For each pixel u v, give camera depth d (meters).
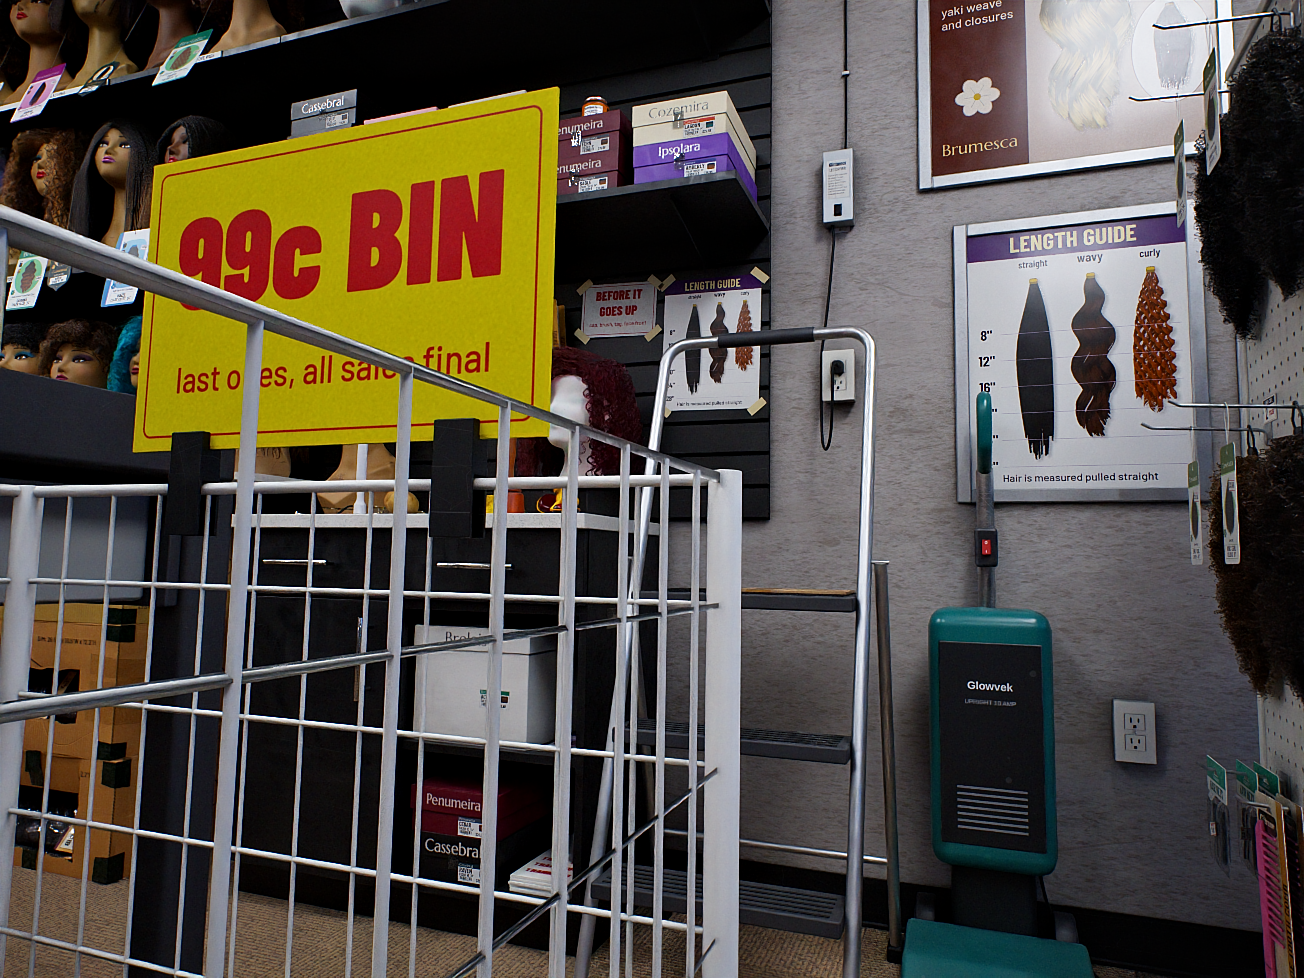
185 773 0.700
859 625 1.456
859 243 1.951
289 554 1.890
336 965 1.590
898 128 1.945
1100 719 1.693
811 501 1.933
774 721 1.915
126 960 0.479
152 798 0.694
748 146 1.953
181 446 0.493
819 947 1.700
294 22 2.500
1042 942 1.531
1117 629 1.697
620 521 0.273
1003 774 1.561
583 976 1.378
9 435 0.572
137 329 2.304
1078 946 1.516
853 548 1.891
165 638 0.706
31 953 0.505
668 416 2.052
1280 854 0.929
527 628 1.763
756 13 2.051
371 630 1.795
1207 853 1.609
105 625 0.510
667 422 2.053
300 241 0.484
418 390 0.446
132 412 0.656
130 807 2.016
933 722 1.624
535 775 1.869
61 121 2.624
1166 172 1.745
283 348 0.481
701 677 1.983
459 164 0.451
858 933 1.277
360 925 1.765
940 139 1.904
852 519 1.898
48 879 1.983
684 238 2.055
